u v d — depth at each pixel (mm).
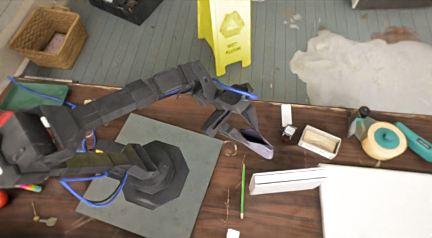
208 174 799
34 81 973
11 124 398
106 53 1992
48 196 786
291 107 919
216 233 736
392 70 1869
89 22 2139
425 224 733
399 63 1895
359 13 2170
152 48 2014
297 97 1808
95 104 442
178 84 473
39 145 382
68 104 928
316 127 883
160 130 868
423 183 781
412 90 1786
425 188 775
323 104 1762
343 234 718
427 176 790
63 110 420
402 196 764
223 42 1675
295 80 1873
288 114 905
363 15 2158
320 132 839
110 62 1953
